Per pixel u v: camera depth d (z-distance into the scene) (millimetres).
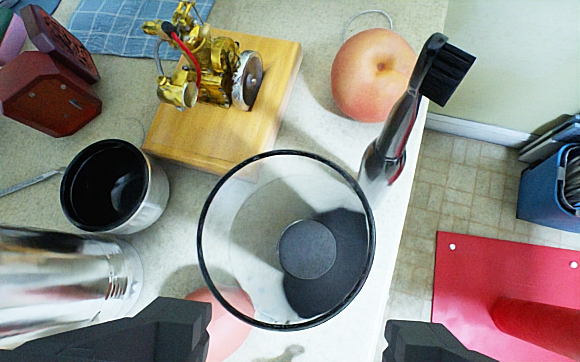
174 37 231
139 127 356
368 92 266
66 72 316
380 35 260
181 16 241
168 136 313
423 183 1217
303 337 283
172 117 317
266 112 308
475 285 1097
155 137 314
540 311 838
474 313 1076
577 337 681
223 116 311
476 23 738
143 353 72
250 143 301
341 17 362
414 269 1145
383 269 289
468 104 1054
